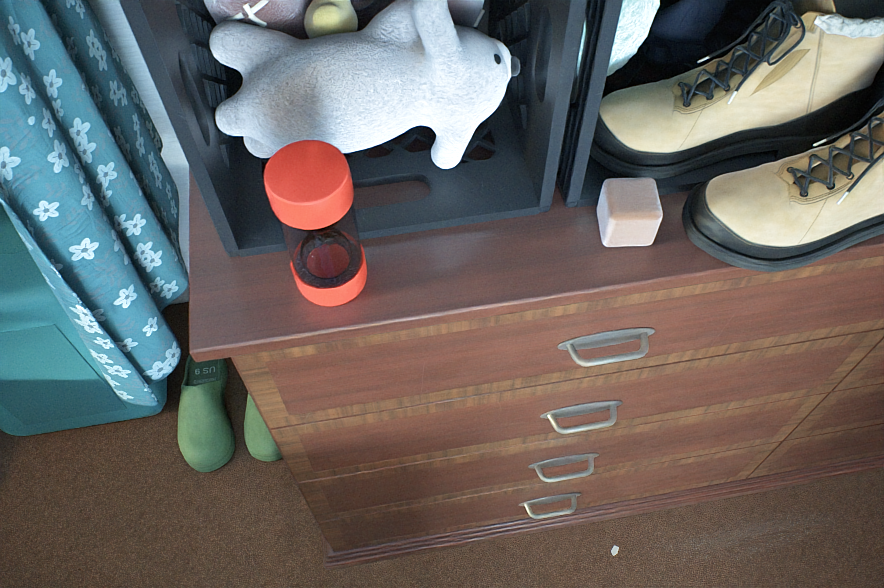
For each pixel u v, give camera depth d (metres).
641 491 1.467
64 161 0.807
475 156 0.848
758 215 0.735
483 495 1.315
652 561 1.500
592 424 1.046
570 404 1.043
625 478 1.377
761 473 1.506
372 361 0.842
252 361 0.796
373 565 1.499
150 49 0.557
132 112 1.072
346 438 1.008
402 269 0.771
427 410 0.977
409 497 1.256
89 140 0.889
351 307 0.748
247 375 0.819
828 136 0.794
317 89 0.705
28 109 0.744
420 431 1.032
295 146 0.642
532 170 0.801
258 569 1.497
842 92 0.744
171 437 1.640
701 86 0.787
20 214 0.791
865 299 0.927
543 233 0.793
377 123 0.731
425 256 0.779
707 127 0.775
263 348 0.740
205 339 0.731
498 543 1.520
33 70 0.772
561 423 1.097
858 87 0.745
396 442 1.049
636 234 0.761
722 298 0.861
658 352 0.952
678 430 1.209
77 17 0.912
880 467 1.568
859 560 1.498
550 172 0.752
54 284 0.862
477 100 0.727
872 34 0.671
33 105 0.750
